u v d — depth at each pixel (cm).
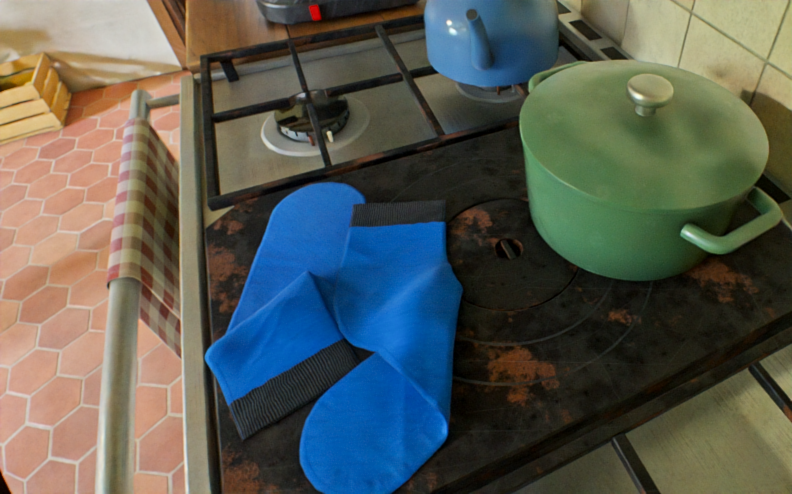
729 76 58.3
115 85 228.1
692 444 40.6
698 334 42.4
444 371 38.1
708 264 47.7
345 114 66.7
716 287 45.9
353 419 36.2
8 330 139.4
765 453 40.3
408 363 38.0
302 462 34.0
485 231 49.7
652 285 45.8
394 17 85.7
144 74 232.7
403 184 53.8
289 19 80.8
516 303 44.1
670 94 41.3
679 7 62.2
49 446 118.5
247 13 85.3
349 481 33.3
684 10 61.6
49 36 205.0
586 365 40.1
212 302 42.7
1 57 199.7
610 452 40.0
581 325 42.6
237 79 74.9
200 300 46.9
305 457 34.2
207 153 56.3
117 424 38.5
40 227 167.2
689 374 42.3
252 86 74.3
